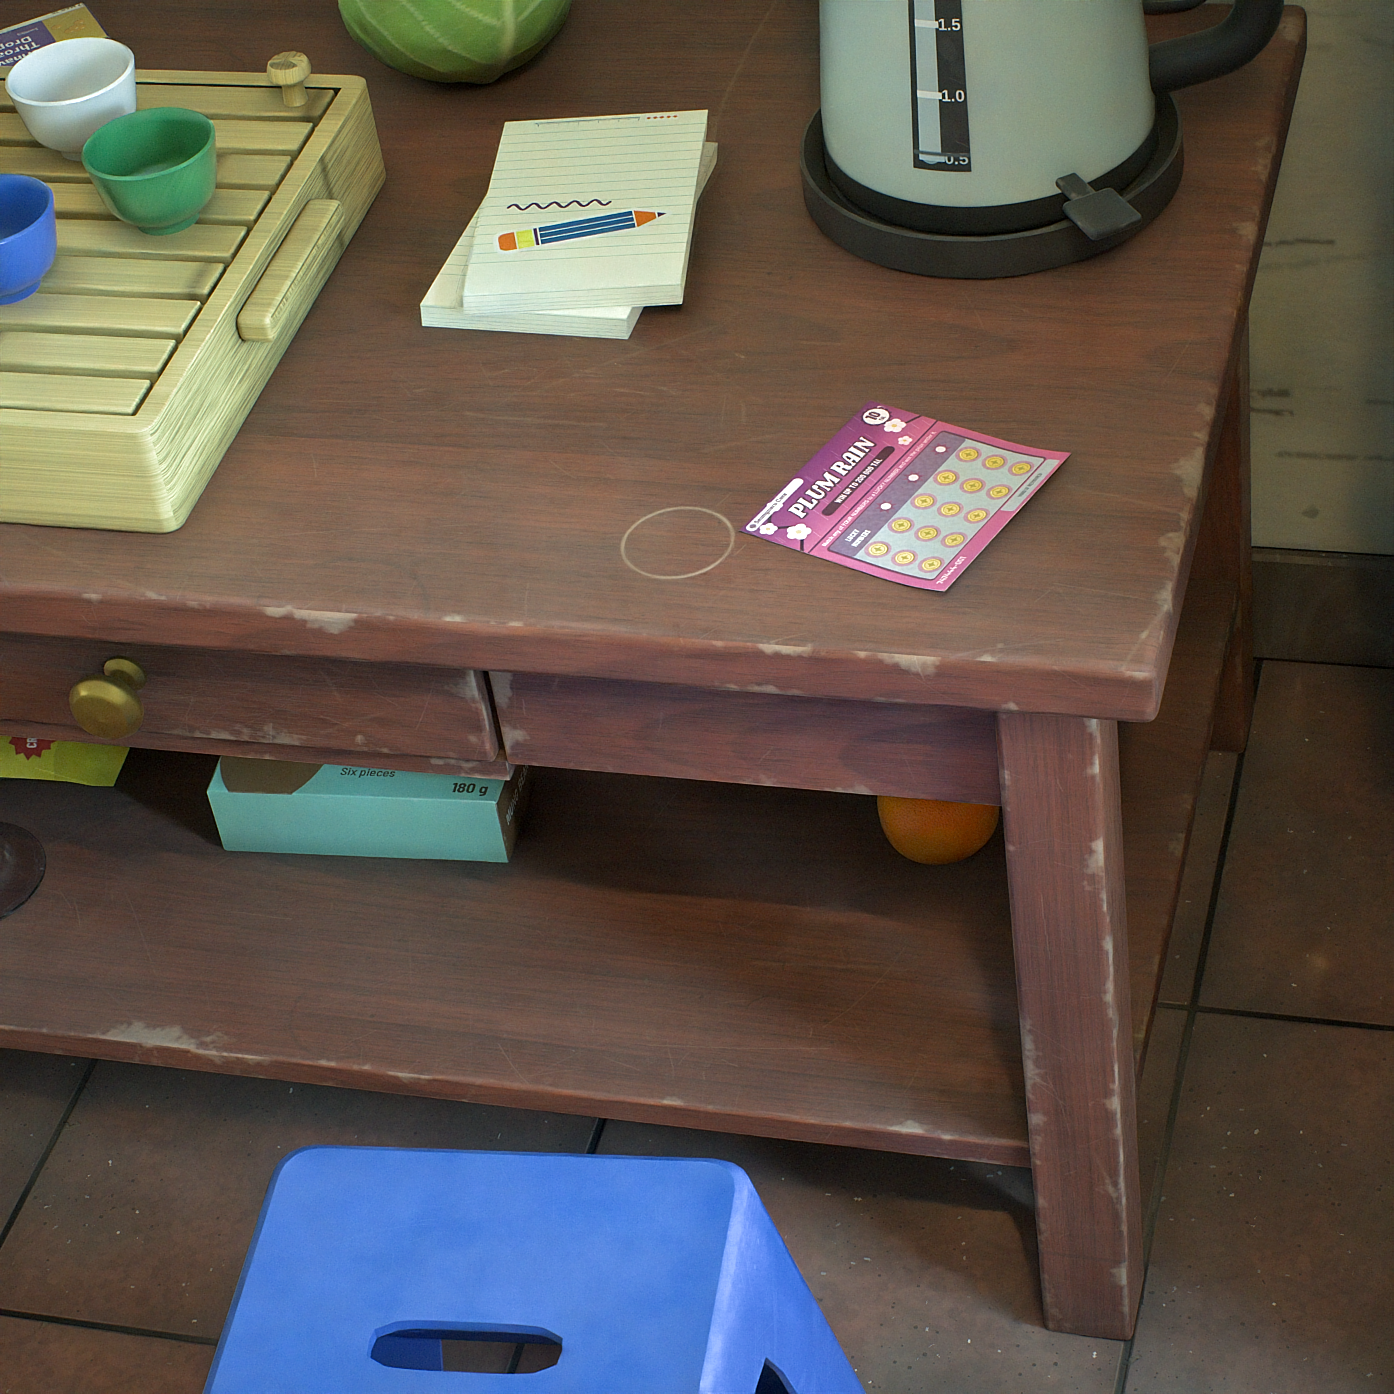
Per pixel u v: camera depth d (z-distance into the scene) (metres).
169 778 1.772
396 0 1.582
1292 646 1.922
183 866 1.716
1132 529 1.313
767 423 1.399
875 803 1.687
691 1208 1.383
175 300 1.424
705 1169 1.398
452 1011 1.610
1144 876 1.622
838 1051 1.558
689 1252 1.365
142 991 1.648
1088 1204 1.505
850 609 1.296
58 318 1.425
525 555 1.349
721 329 1.457
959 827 1.620
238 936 1.670
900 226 1.476
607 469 1.388
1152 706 1.259
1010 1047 1.546
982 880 1.634
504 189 1.530
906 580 1.303
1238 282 1.437
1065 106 1.426
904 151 1.444
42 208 1.441
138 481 1.371
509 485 1.388
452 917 1.661
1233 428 1.719
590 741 1.401
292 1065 1.600
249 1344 1.357
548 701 1.391
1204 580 1.791
